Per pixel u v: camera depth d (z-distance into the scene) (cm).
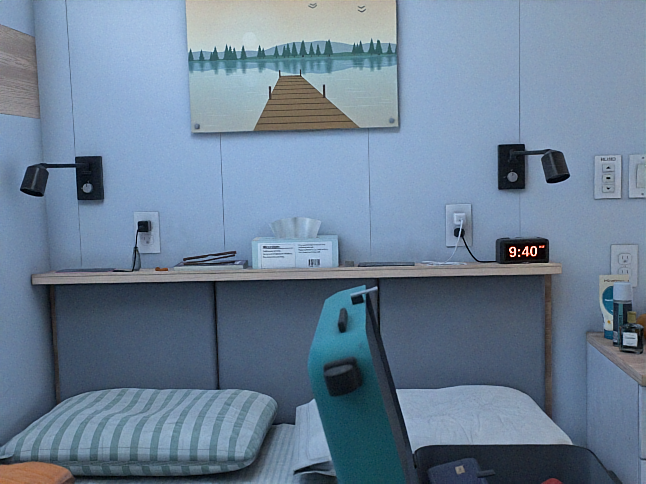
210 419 186.1
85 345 223.5
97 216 225.9
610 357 199.8
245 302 220.0
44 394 222.5
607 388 203.0
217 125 219.7
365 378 112.7
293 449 199.0
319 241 210.7
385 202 221.3
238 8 216.3
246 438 181.0
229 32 217.1
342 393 107.8
